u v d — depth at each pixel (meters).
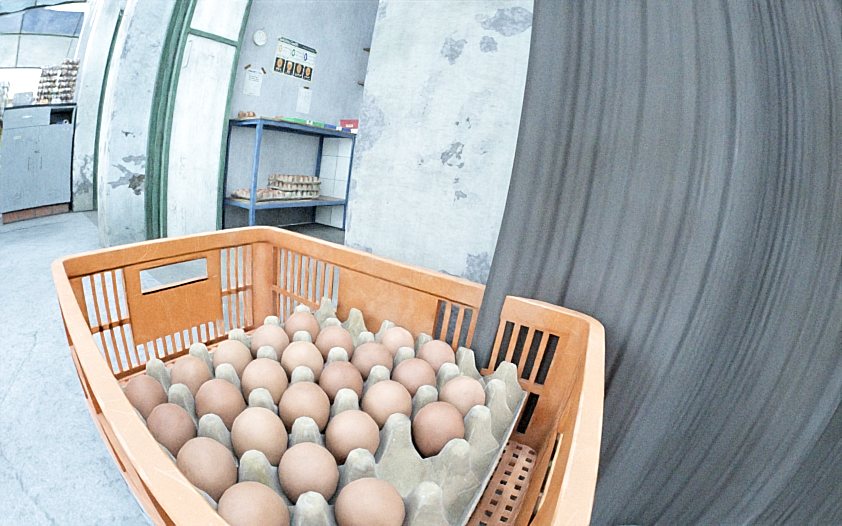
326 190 2.875
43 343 0.623
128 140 1.349
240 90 1.964
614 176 0.294
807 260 0.199
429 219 0.467
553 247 0.333
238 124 1.920
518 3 0.342
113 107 1.197
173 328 0.405
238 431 0.201
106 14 1.790
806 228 0.198
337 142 2.727
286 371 0.304
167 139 1.403
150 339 0.373
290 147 2.533
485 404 0.309
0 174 1.416
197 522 0.077
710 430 0.288
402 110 0.453
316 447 0.198
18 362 0.500
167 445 0.178
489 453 0.265
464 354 0.367
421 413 0.256
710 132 0.211
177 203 1.599
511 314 0.352
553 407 0.343
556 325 0.331
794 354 0.208
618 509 0.340
